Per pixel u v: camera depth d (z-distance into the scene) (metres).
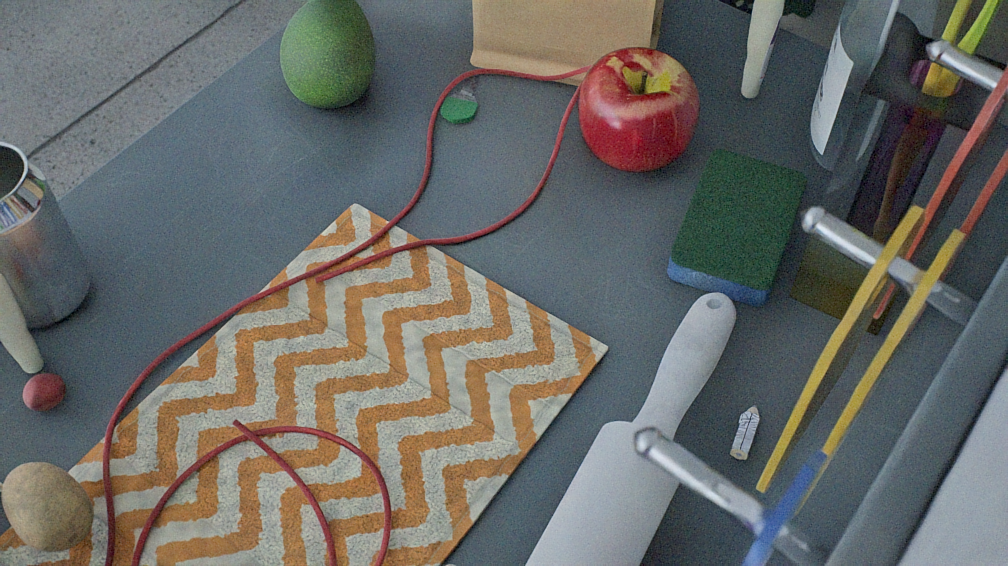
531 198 0.759
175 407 0.659
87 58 2.224
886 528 0.298
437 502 0.620
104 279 0.723
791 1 1.043
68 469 0.639
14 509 0.573
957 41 1.492
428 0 0.895
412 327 0.693
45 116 2.124
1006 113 1.519
